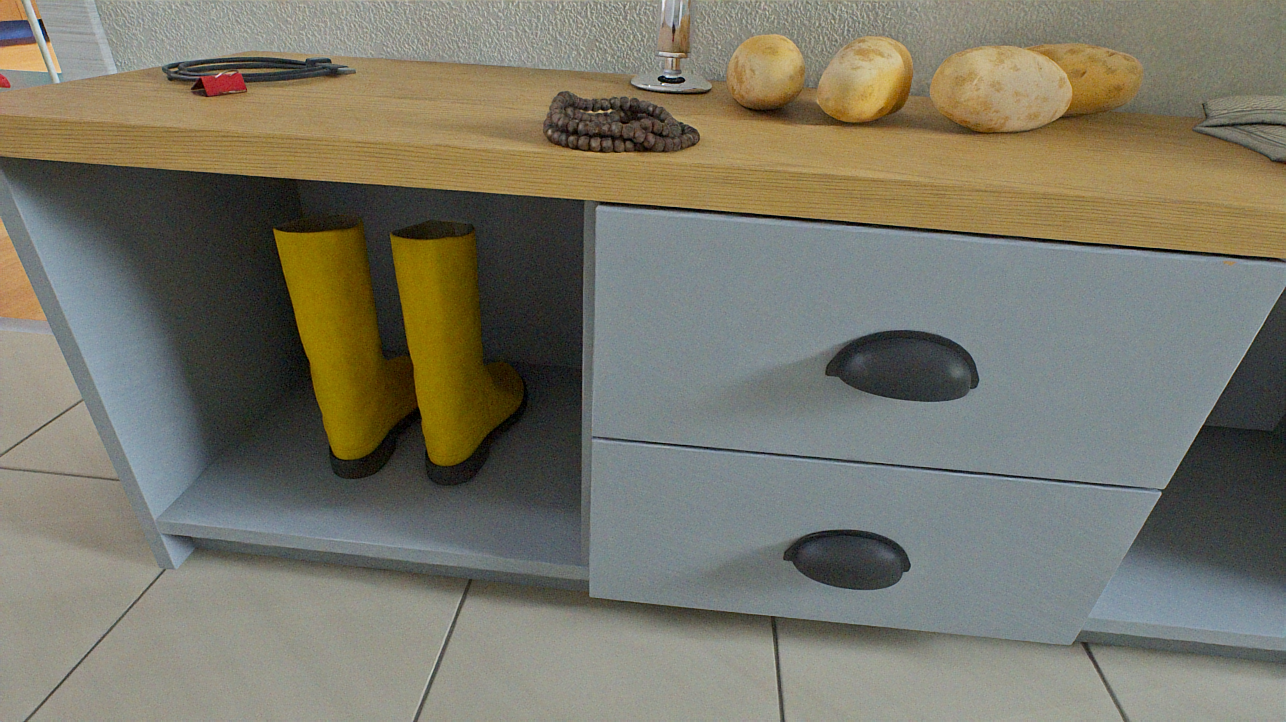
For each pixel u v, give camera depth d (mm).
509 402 780
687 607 666
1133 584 630
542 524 659
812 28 708
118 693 557
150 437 620
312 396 824
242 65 629
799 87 529
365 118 471
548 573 624
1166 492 752
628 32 725
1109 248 412
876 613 585
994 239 414
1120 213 400
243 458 717
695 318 455
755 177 408
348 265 597
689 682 595
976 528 527
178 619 621
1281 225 395
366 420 676
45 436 836
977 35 697
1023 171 442
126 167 566
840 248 421
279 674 580
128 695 556
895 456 498
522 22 729
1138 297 420
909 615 583
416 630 626
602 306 456
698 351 467
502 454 748
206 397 691
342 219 641
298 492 677
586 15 720
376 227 836
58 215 509
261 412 787
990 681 611
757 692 590
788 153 445
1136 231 404
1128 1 670
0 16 3481
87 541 695
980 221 410
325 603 646
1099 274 415
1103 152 513
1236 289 412
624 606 663
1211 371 441
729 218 419
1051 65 522
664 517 548
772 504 532
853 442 495
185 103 485
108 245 555
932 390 437
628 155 416
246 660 589
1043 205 401
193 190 645
